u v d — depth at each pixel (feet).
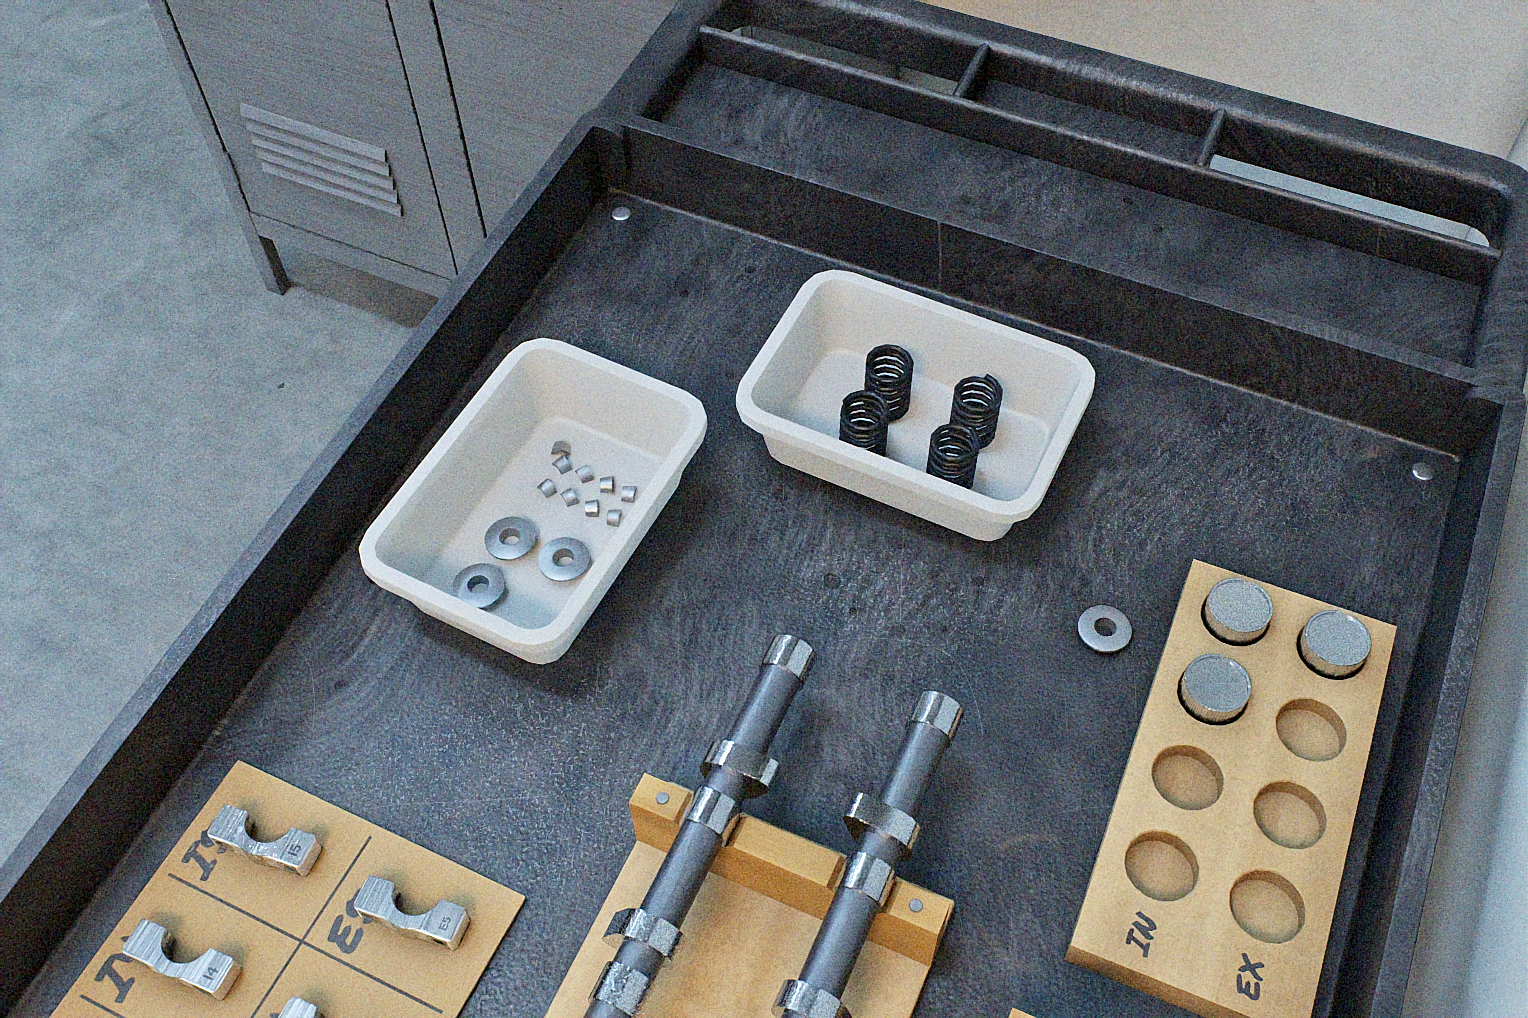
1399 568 3.026
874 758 2.798
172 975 2.512
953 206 3.465
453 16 5.011
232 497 6.276
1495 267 3.232
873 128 3.620
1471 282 3.313
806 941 2.562
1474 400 3.016
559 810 2.744
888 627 2.958
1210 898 2.558
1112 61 3.604
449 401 3.276
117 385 6.629
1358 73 5.482
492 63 5.108
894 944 2.522
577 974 2.533
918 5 3.732
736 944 2.560
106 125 7.607
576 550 3.025
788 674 2.627
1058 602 2.988
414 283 6.368
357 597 3.009
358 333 6.790
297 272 7.010
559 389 3.196
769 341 3.127
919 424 3.239
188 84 5.944
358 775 2.788
